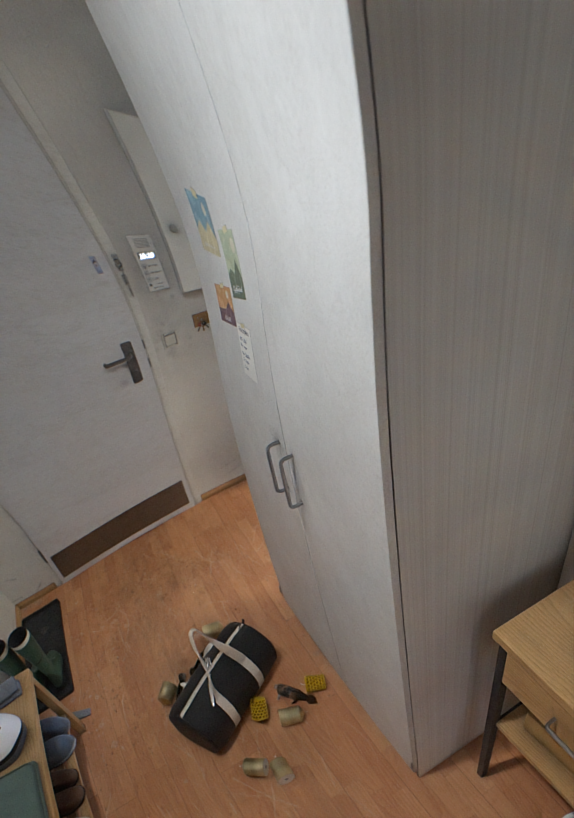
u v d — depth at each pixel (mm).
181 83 584
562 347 760
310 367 732
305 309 639
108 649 2018
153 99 692
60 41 1272
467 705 1580
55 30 1263
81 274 1485
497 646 1422
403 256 476
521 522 1065
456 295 565
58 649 1990
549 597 1154
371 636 1224
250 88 456
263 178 528
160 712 1847
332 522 1031
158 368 1931
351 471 811
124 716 1817
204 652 1844
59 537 2079
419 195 424
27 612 2131
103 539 2307
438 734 1587
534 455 930
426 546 910
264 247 634
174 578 2302
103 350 1681
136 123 1343
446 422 729
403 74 348
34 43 1256
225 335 1045
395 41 335
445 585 1039
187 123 631
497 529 1024
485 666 1463
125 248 1531
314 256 537
